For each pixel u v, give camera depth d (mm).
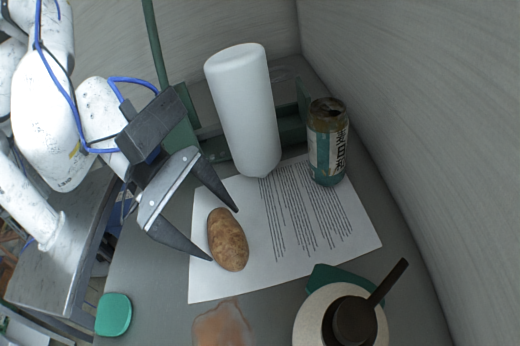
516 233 87
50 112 127
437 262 203
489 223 118
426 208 222
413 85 206
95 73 739
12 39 185
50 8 163
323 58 548
